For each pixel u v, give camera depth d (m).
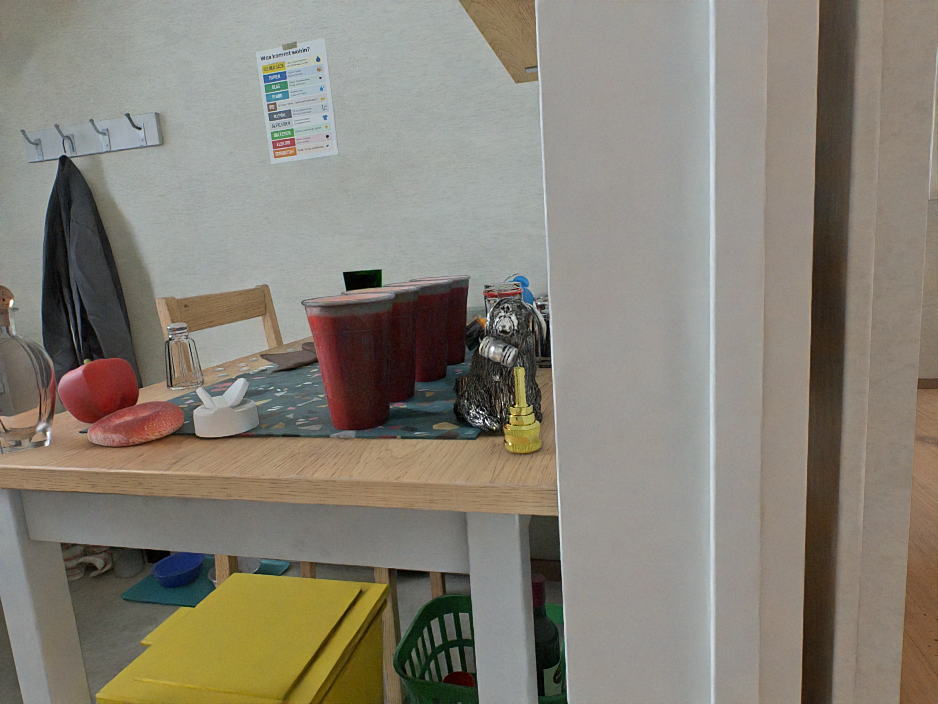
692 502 0.370
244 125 1.672
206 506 0.604
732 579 0.360
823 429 0.483
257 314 1.511
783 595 0.366
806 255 0.330
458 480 0.473
